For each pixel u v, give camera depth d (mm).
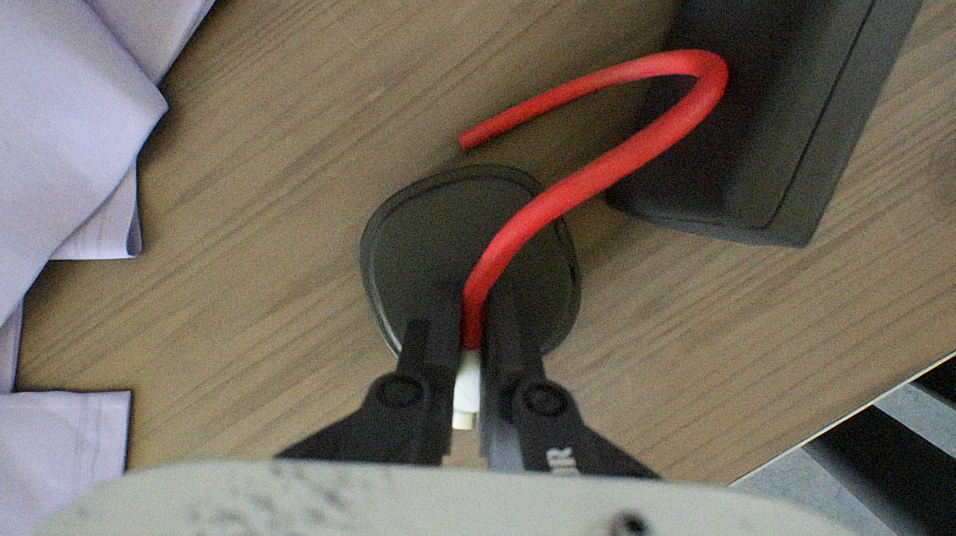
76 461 182
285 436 183
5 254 165
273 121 168
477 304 117
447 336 98
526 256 140
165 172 171
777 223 99
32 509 184
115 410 180
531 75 165
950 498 209
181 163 170
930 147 167
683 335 176
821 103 95
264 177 170
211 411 182
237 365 179
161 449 184
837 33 92
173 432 183
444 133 168
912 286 173
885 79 97
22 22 144
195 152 170
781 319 175
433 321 103
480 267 111
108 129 158
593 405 180
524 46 164
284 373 180
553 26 163
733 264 173
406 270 141
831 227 171
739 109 104
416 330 113
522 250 140
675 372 178
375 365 179
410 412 80
